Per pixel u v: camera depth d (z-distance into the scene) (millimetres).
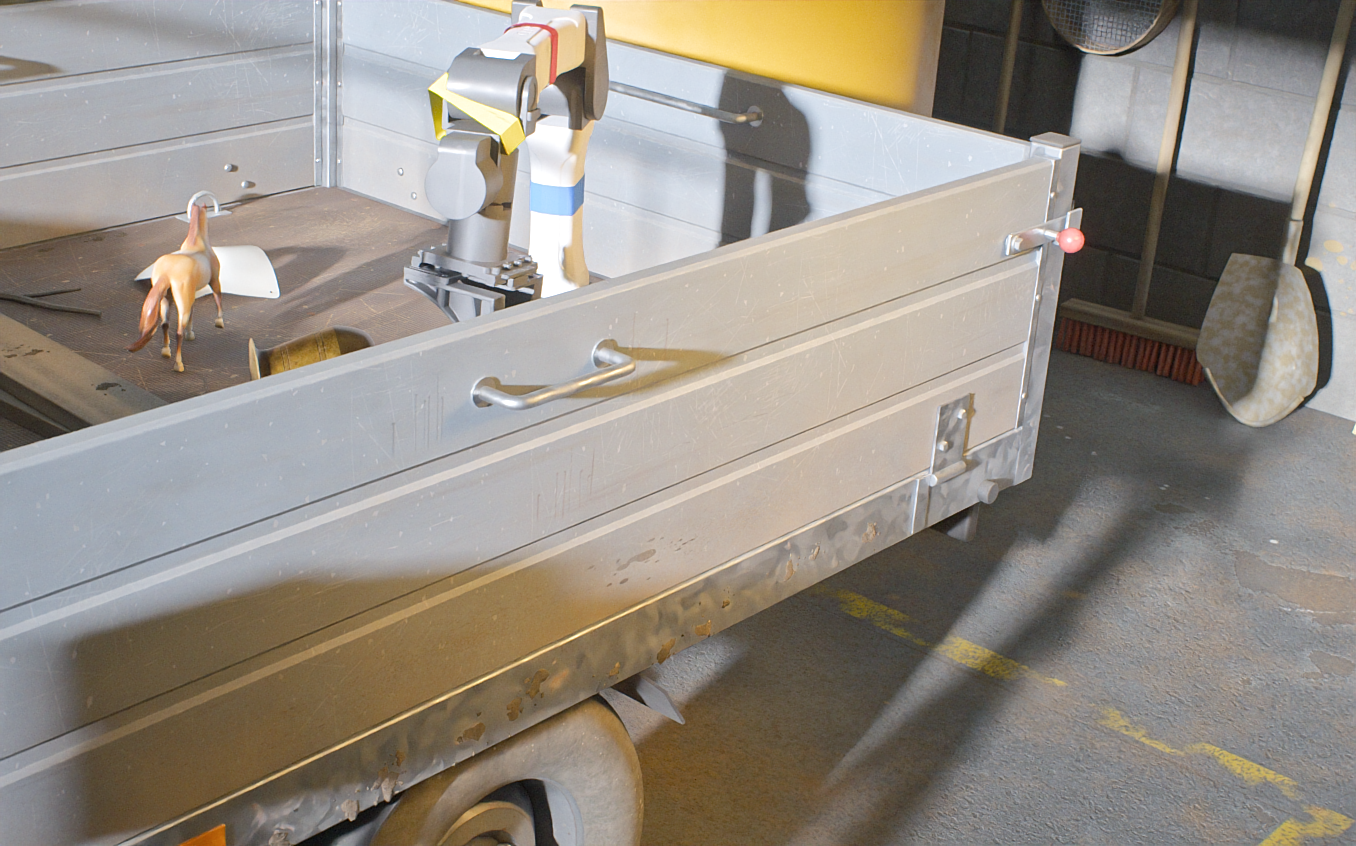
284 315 2504
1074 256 4277
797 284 1880
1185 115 4026
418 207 2945
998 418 2266
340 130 3017
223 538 1431
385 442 1522
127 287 2563
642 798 2079
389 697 1614
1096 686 2884
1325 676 2958
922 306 2067
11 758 1345
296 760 1553
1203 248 4073
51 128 2667
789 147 2459
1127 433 3813
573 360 1663
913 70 3239
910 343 2069
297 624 1509
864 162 2390
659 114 2587
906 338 2060
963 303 2128
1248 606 3157
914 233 2011
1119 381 4077
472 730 1708
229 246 2602
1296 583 3247
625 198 2664
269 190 2981
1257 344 3860
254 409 1411
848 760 2652
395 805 1731
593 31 2000
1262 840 2539
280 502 1458
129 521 1356
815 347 1935
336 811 1606
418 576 1597
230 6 2828
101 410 2070
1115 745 2733
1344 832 2569
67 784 1384
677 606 1889
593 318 1666
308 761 1565
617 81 2621
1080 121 4187
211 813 1499
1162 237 4128
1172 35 4001
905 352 2067
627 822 2055
